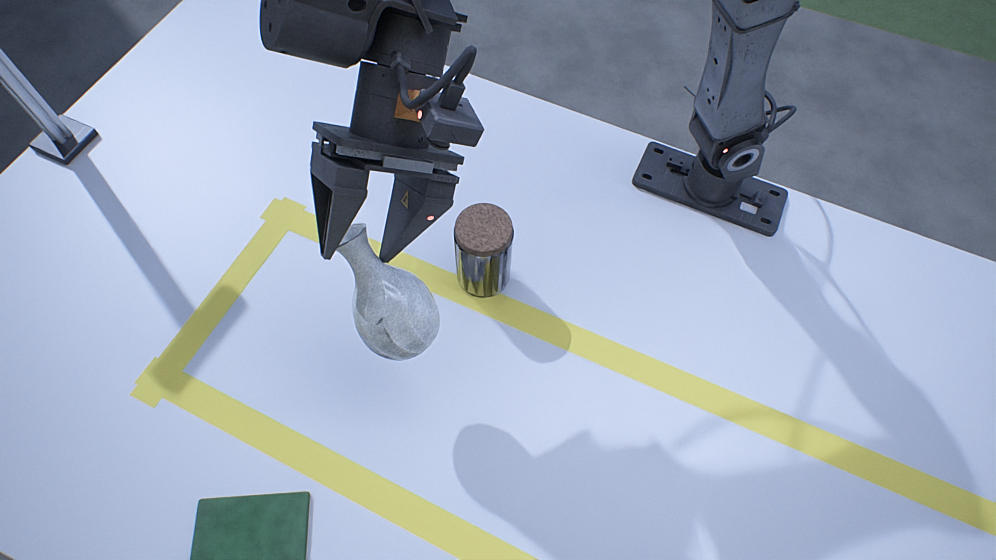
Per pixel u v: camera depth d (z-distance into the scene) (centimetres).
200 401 69.2
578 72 193.4
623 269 77.8
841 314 75.4
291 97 90.2
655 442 67.9
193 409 68.8
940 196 173.5
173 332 73.0
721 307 75.6
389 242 54.9
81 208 80.8
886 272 78.2
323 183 51.4
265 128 87.5
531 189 83.3
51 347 71.9
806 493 65.6
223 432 67.7
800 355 72.8
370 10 42.2
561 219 81.2
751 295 76.4
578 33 201.5
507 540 63.0
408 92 44.4
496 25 202.6
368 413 68.9
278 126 87.7
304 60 93.7
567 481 65.8
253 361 71.5
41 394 69.3
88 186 82.4
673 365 72.0
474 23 202.9
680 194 82.0
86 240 78.6
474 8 206.2
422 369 71.3
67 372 70.5
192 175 83.5
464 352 72.4
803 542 63.4
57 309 74.1
